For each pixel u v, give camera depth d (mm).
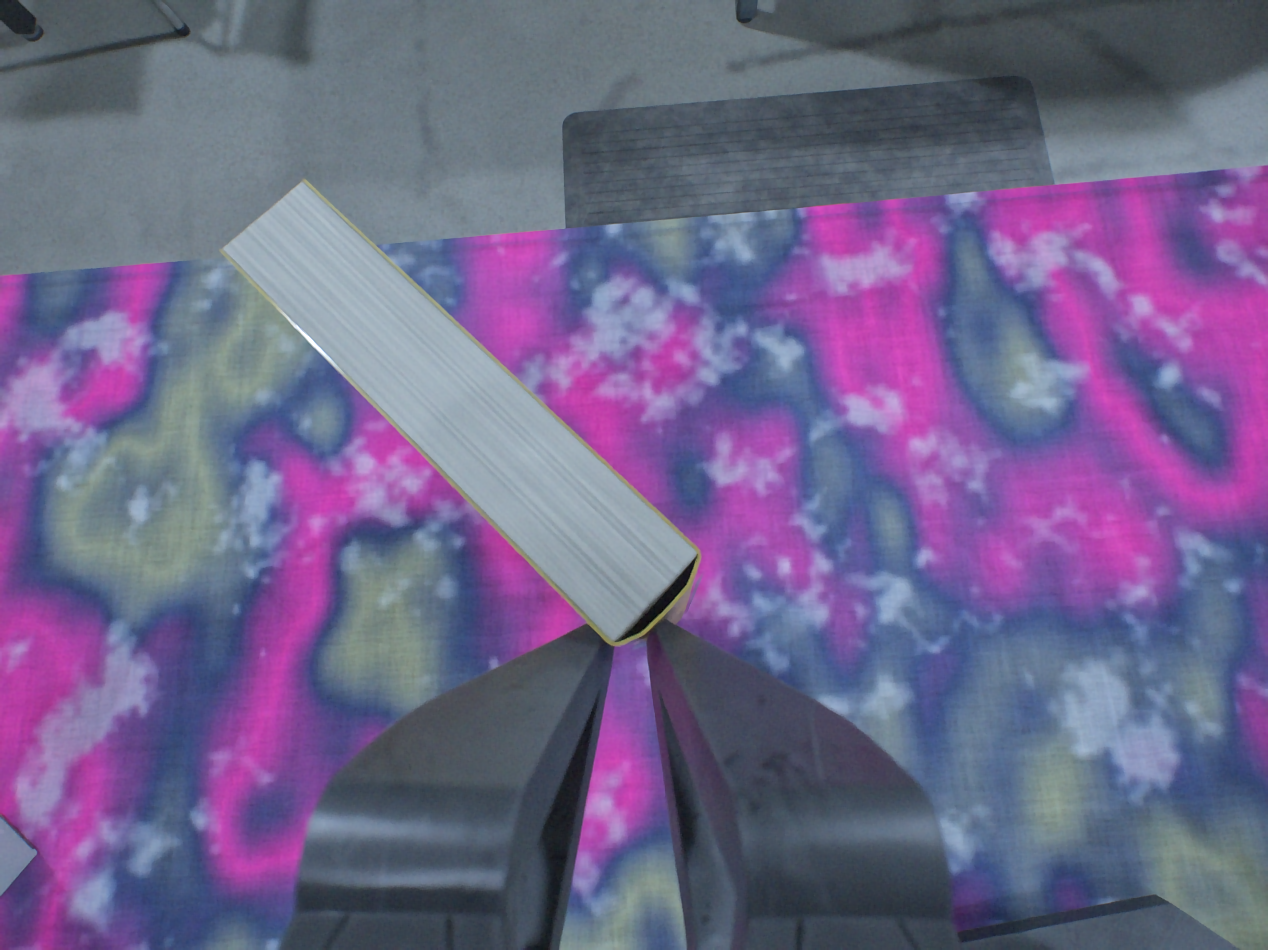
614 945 262
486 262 335
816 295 323
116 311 337
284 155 1383
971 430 304
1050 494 296
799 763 75
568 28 1428
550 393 317
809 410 310
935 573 290
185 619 299
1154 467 297
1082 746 272
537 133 1370
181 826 279
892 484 300
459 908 64
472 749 76
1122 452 299
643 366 318
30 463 320
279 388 323
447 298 331
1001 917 259
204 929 270
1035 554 290
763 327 320
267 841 276
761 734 82
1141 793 267
